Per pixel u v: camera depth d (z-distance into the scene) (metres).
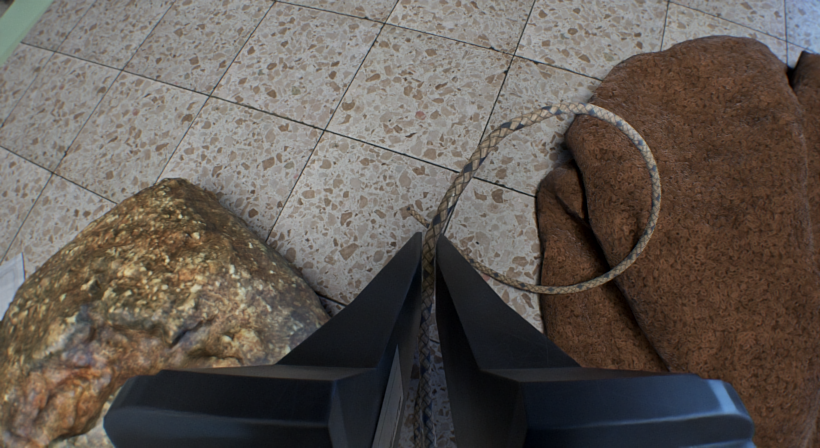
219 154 0.273
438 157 0.259
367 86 0.282
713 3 0.290
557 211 0.229
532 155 0.255
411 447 0.204
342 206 0.253
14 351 0.147
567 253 0.219
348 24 0.304
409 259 0.109
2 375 0.143
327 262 0.241
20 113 0.307
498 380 0.060
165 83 0.300
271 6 0.318
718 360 0.170
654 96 0.218
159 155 0.277
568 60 0.278
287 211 0.254
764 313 0.165
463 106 0.271
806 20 0.280
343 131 0.271
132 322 0.149
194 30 0.317
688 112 0.209
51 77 0.317
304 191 0.258
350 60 0.291
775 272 0.164
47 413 0.143
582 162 0.206
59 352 0.139
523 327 0.082
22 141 0.296
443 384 0.214
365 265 0.239
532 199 0.245
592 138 0.205
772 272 0.164
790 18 0.282
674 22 0.285
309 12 0.312
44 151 0.289
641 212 0.188
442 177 0.254
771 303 0.164
